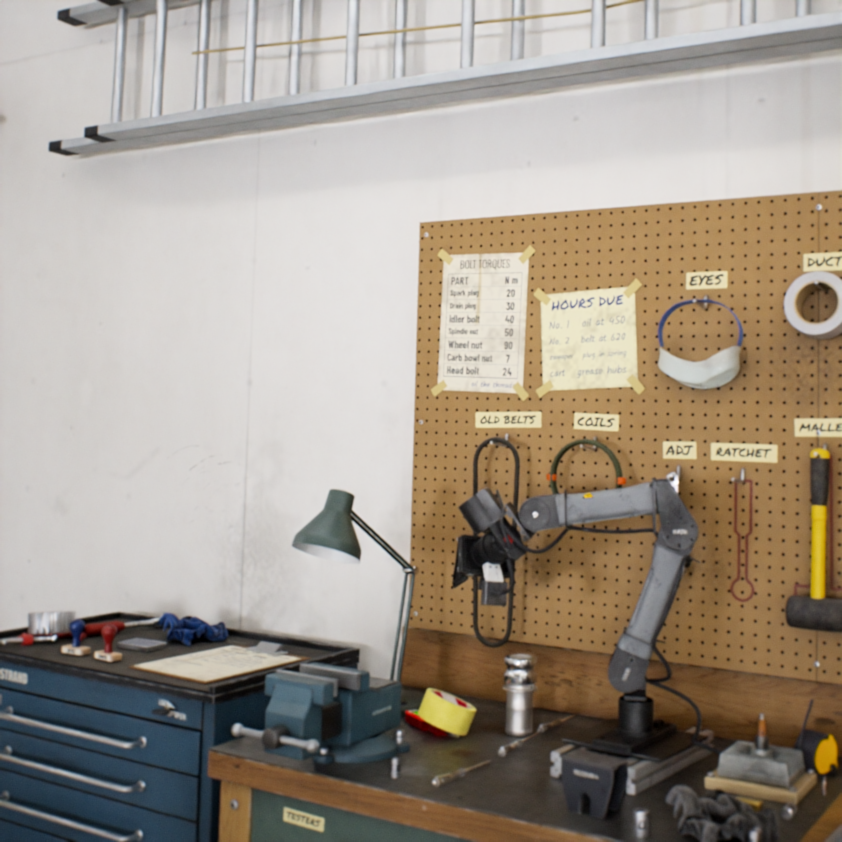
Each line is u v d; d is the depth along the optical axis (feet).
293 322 9.280
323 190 9.225
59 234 10.797
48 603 10.499
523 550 6.708
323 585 8.932
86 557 10.290
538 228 8.004
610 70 7.642
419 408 8.393
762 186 7.394
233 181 9.726
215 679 7.508
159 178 10.178
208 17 9.696
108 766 7.608
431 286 8.420
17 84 11.281
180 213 10.014
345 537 7.105
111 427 10.250
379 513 8.716
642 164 7.832
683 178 7.674
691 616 7.239
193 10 10.122
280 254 9.403
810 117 7.268
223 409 9.592
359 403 8.887
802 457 6.961
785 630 6.934
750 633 7.041
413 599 8.297
